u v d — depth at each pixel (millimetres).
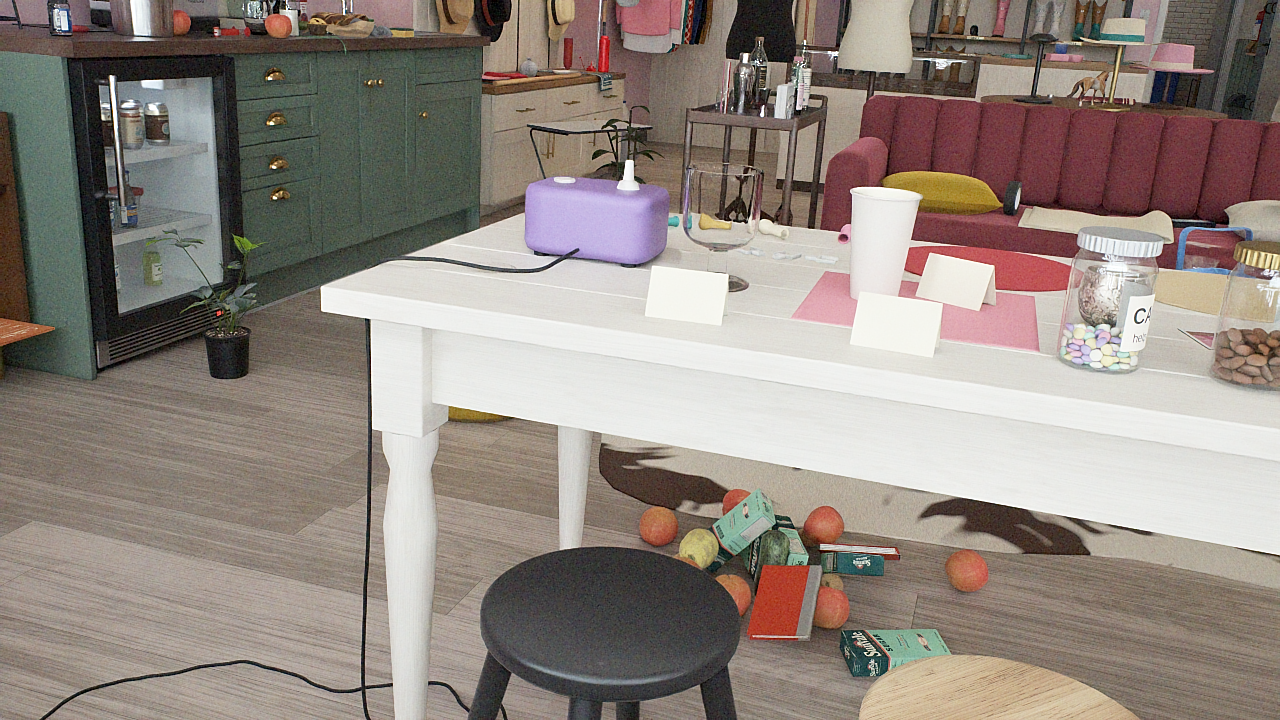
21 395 3016
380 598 2120
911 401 1158
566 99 6454
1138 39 4756
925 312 1221
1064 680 1176
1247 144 4017
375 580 2183
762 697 1887
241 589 2125
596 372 1335
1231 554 2507
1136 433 1096
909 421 1230
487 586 2184
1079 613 2224
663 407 1320
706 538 2212
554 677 1138
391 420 1415
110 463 2634
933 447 1229
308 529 2370
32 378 3144
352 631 2007
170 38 3295
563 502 2084
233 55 3508
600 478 2707
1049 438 1187
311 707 1793
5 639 1931
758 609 2081
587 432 2039
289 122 3834
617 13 8131
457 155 5023
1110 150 4171
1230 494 1145
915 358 1207
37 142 2990
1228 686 2011
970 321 1367
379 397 1412
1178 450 1150
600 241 1527
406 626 1505
